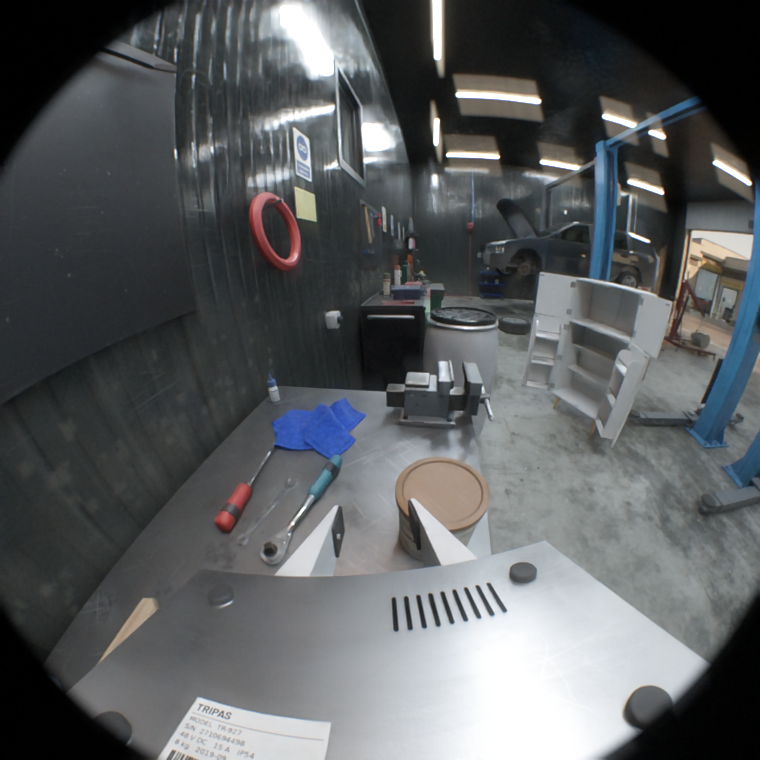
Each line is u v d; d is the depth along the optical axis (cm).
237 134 51.2
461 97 290.2
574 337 199.8
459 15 116.4
